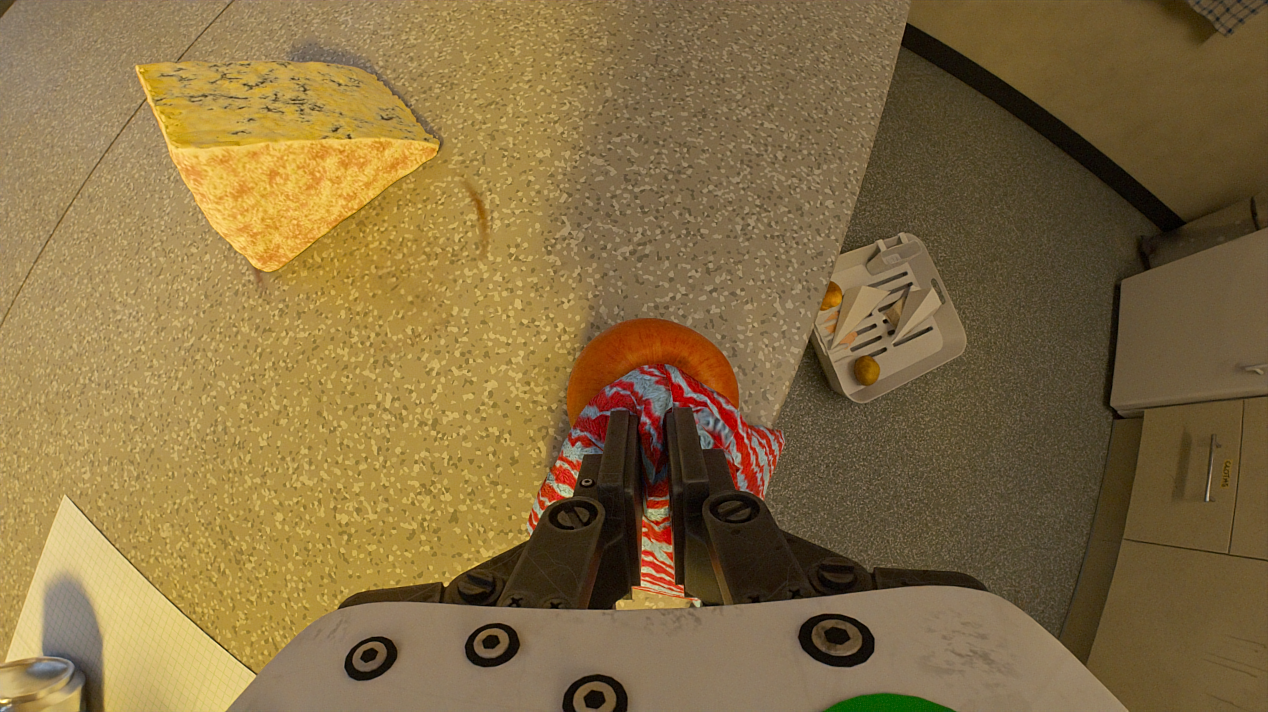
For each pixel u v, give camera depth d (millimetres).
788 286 209
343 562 175
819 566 67
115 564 164
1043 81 1204
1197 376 849
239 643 163
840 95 235
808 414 1118
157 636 159
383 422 189
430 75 227
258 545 174
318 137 160
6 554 159
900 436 1116
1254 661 511
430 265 204
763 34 243
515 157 217
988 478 1102
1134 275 1164
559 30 236
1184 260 977
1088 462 1123
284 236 185
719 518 78
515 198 212
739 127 226
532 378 195
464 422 191
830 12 252
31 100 222
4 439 172
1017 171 1328
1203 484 763
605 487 84
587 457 112
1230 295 808
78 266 196
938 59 1378
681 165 219
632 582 93
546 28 236
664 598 180
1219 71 804
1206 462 774
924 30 1311
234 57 229
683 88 230
